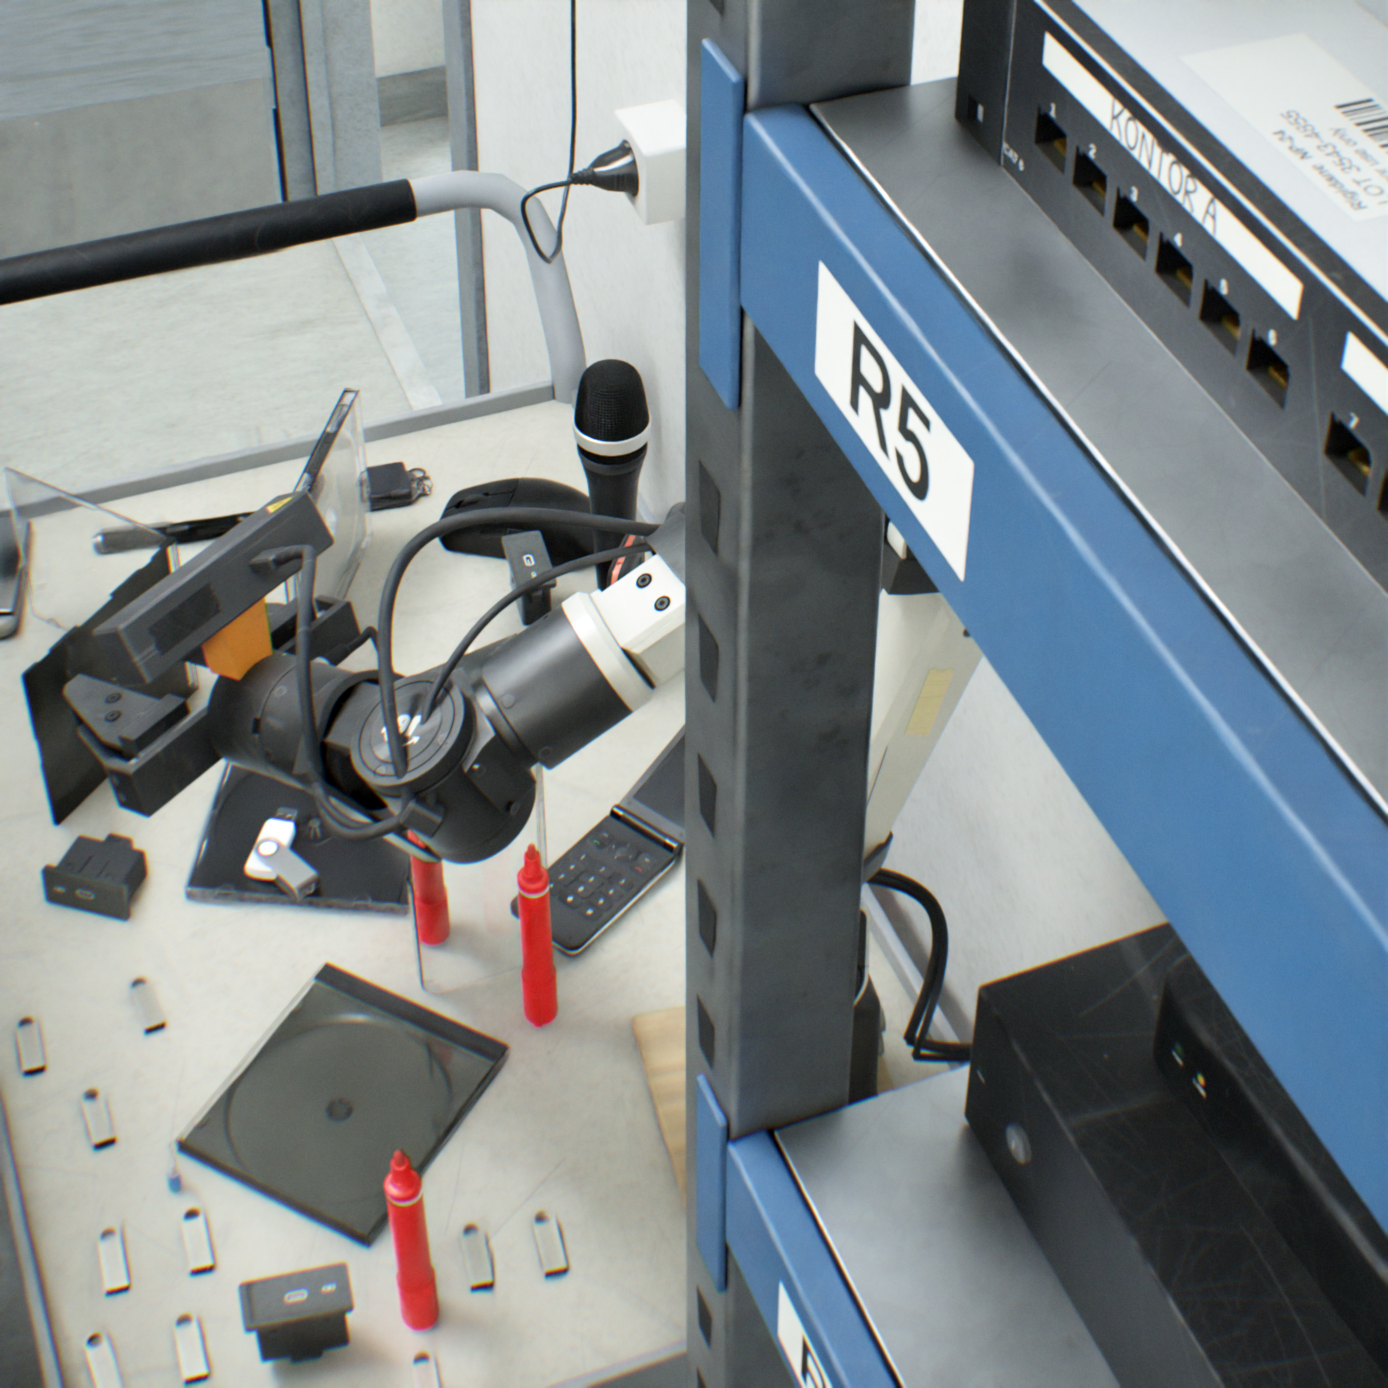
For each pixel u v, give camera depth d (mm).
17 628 1628
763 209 529
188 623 1113
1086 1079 677
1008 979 705
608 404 1564
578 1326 1223
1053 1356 673
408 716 1082
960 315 470
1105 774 424
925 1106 743
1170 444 440
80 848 1445
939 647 1162
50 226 3271
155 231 1747
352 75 3376
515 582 1611
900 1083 1354
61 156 3221
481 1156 1305
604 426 1571
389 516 1737
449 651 1627
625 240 1949
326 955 1414
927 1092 747
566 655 1079
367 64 3377
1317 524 423
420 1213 1168
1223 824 387
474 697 1091
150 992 1379
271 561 1130
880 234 492
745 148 532
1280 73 461
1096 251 481
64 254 1721
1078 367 458
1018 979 706
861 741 657
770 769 648
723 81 532
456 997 1393
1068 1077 677
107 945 1412
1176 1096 673
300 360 3230
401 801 1063
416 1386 1186
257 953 1413
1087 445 440
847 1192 716
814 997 709
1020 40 493
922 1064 1366
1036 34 486
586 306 2099
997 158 514
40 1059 1338
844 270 492
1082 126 476
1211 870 394
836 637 631
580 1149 1312
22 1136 1301
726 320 563
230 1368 1194
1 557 1663
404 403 3163
